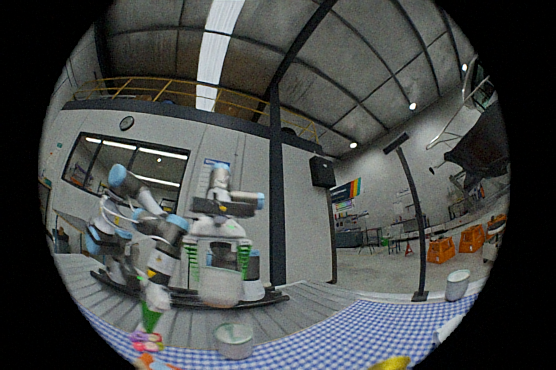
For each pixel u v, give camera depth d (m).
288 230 1.939
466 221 0.742
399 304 0.177
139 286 0.100
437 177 2.845
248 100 4.306
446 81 1.532
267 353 0.126
